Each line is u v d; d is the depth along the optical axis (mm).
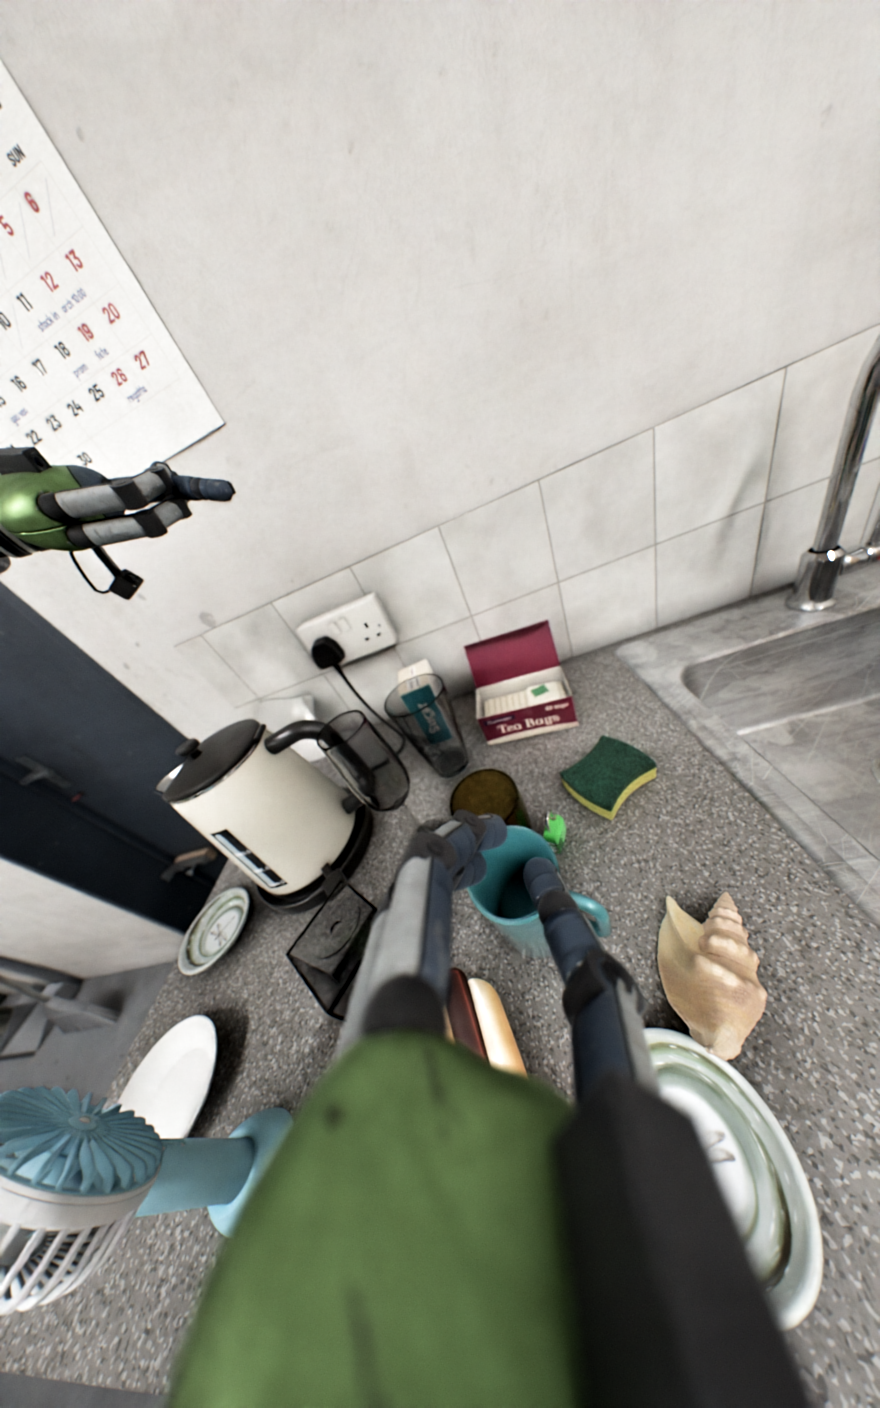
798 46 276
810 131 299
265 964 385
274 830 370
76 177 304
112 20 262
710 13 267
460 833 132
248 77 278
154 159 299
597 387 397
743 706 528
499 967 299
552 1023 259
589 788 369
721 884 284
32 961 1473
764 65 280
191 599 536
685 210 323
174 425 406
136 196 310
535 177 310
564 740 469
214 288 345
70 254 328
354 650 556
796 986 227
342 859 430
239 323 360
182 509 301
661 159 306
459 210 320
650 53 276
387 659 602
